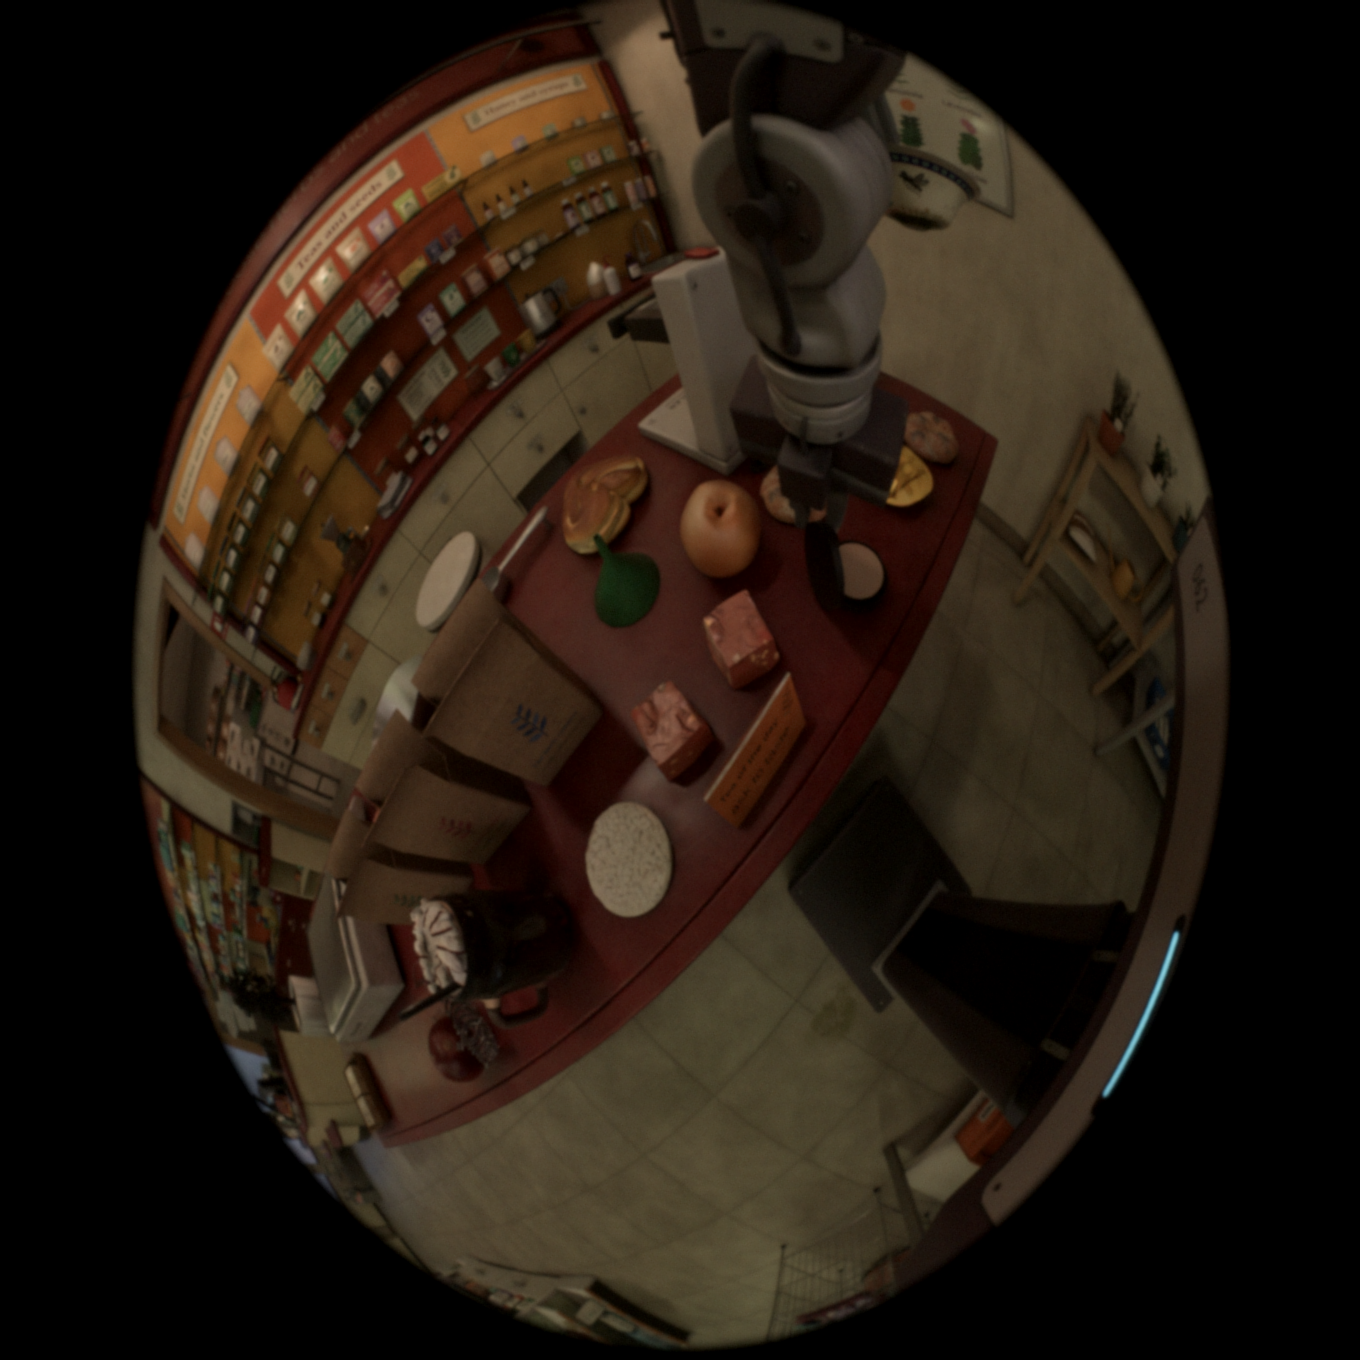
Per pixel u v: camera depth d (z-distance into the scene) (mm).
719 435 380
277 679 923
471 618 242
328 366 554
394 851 244
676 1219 511
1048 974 156
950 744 980
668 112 562
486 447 1169
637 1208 561
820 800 268
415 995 292
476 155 430
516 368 1094
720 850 278
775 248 73
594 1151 733
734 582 368
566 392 1282
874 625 304
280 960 933
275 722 2737
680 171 903
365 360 753
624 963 263
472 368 1112
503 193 682
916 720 1054
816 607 330
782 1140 635
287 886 1082
